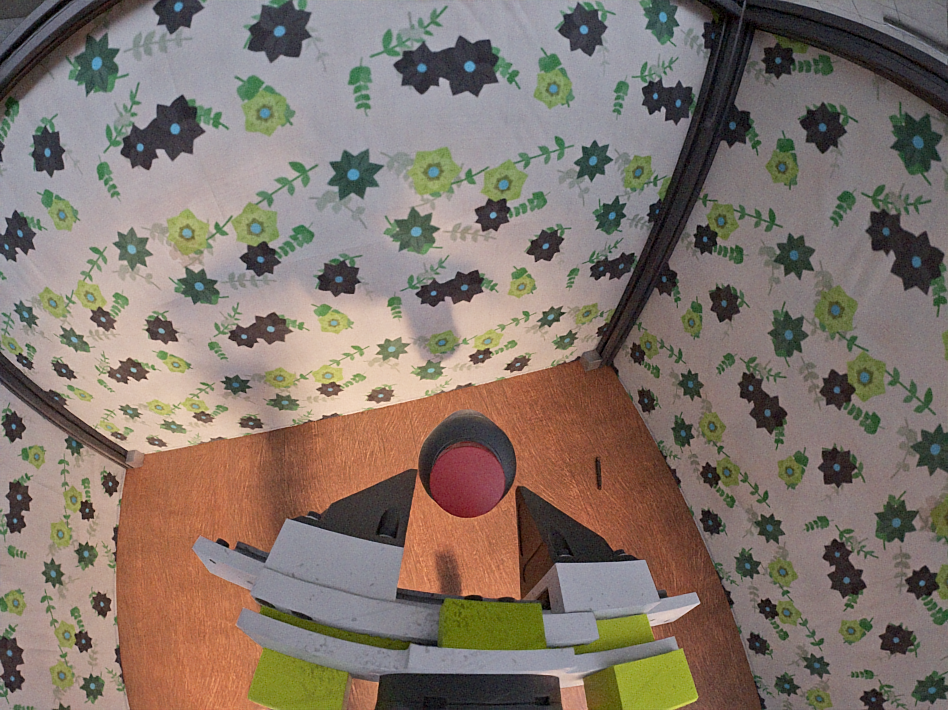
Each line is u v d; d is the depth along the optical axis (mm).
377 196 246
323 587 72
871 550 109
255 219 221
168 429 388
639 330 471
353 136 198
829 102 97
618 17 147
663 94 209
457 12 139
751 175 213
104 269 177
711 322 326
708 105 208
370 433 482
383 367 433
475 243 316
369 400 487
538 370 563
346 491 424
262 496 406
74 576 178
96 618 178
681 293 366
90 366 239
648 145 257
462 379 514
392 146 214
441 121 208
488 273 353
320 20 120
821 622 139
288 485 421
